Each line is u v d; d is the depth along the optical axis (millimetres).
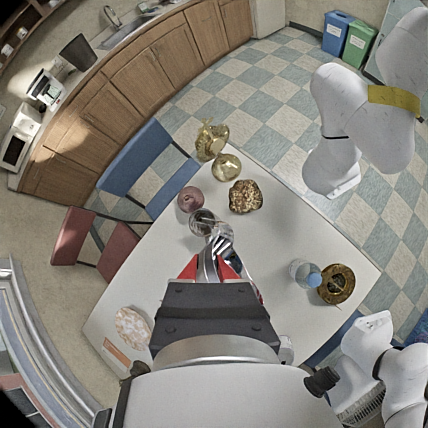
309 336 496
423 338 731
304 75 1544
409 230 1111
